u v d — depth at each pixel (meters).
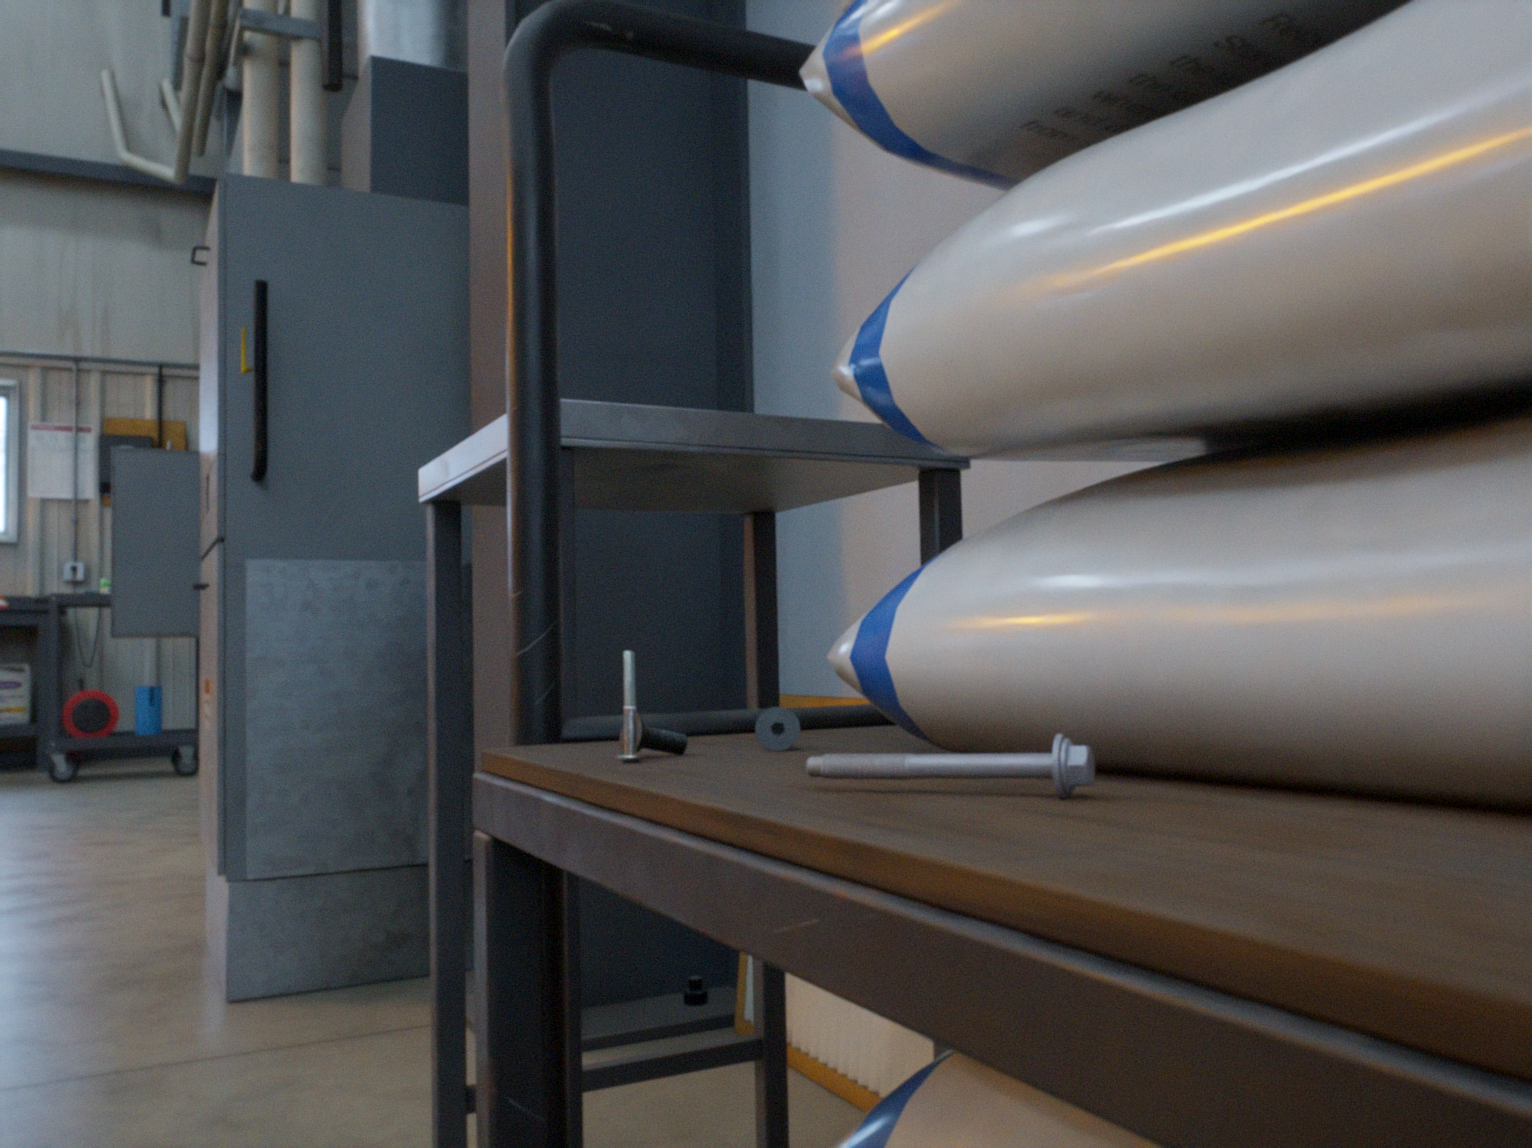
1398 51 0.312
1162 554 0.407
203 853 3.721
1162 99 0.469
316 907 2.158
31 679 7.235
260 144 2.868
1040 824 0.333
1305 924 0.210
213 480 2.213
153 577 2.574
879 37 0.510
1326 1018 0.194
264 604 2.115
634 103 2.071
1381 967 0.185
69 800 5.230
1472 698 0.311
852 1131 0.529
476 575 2.000
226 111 6.475
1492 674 0.305
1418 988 0.179
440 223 2.320
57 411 7.383
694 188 2.112
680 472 0.941
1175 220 0.367
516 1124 0.621
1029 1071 0.250
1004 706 0.460
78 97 7.635
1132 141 0.410
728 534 2.069
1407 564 0.329
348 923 2.181
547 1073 0.660
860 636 0.534
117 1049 1.850
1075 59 0.452
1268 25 0.410
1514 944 0.193
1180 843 0.297
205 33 5.405
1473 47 0.286
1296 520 0.371
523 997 0.626
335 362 2.221
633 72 2.073
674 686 2.048
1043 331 0.420
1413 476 0.345
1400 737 0.333
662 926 2.016
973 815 0.354
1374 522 0.346
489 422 1.934
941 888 0.284
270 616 2.118
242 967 2.100
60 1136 1.513
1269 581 0.366
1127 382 0.402
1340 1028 0.192
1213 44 0.425
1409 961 0.185
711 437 0.856
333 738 2.154
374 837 2.176
